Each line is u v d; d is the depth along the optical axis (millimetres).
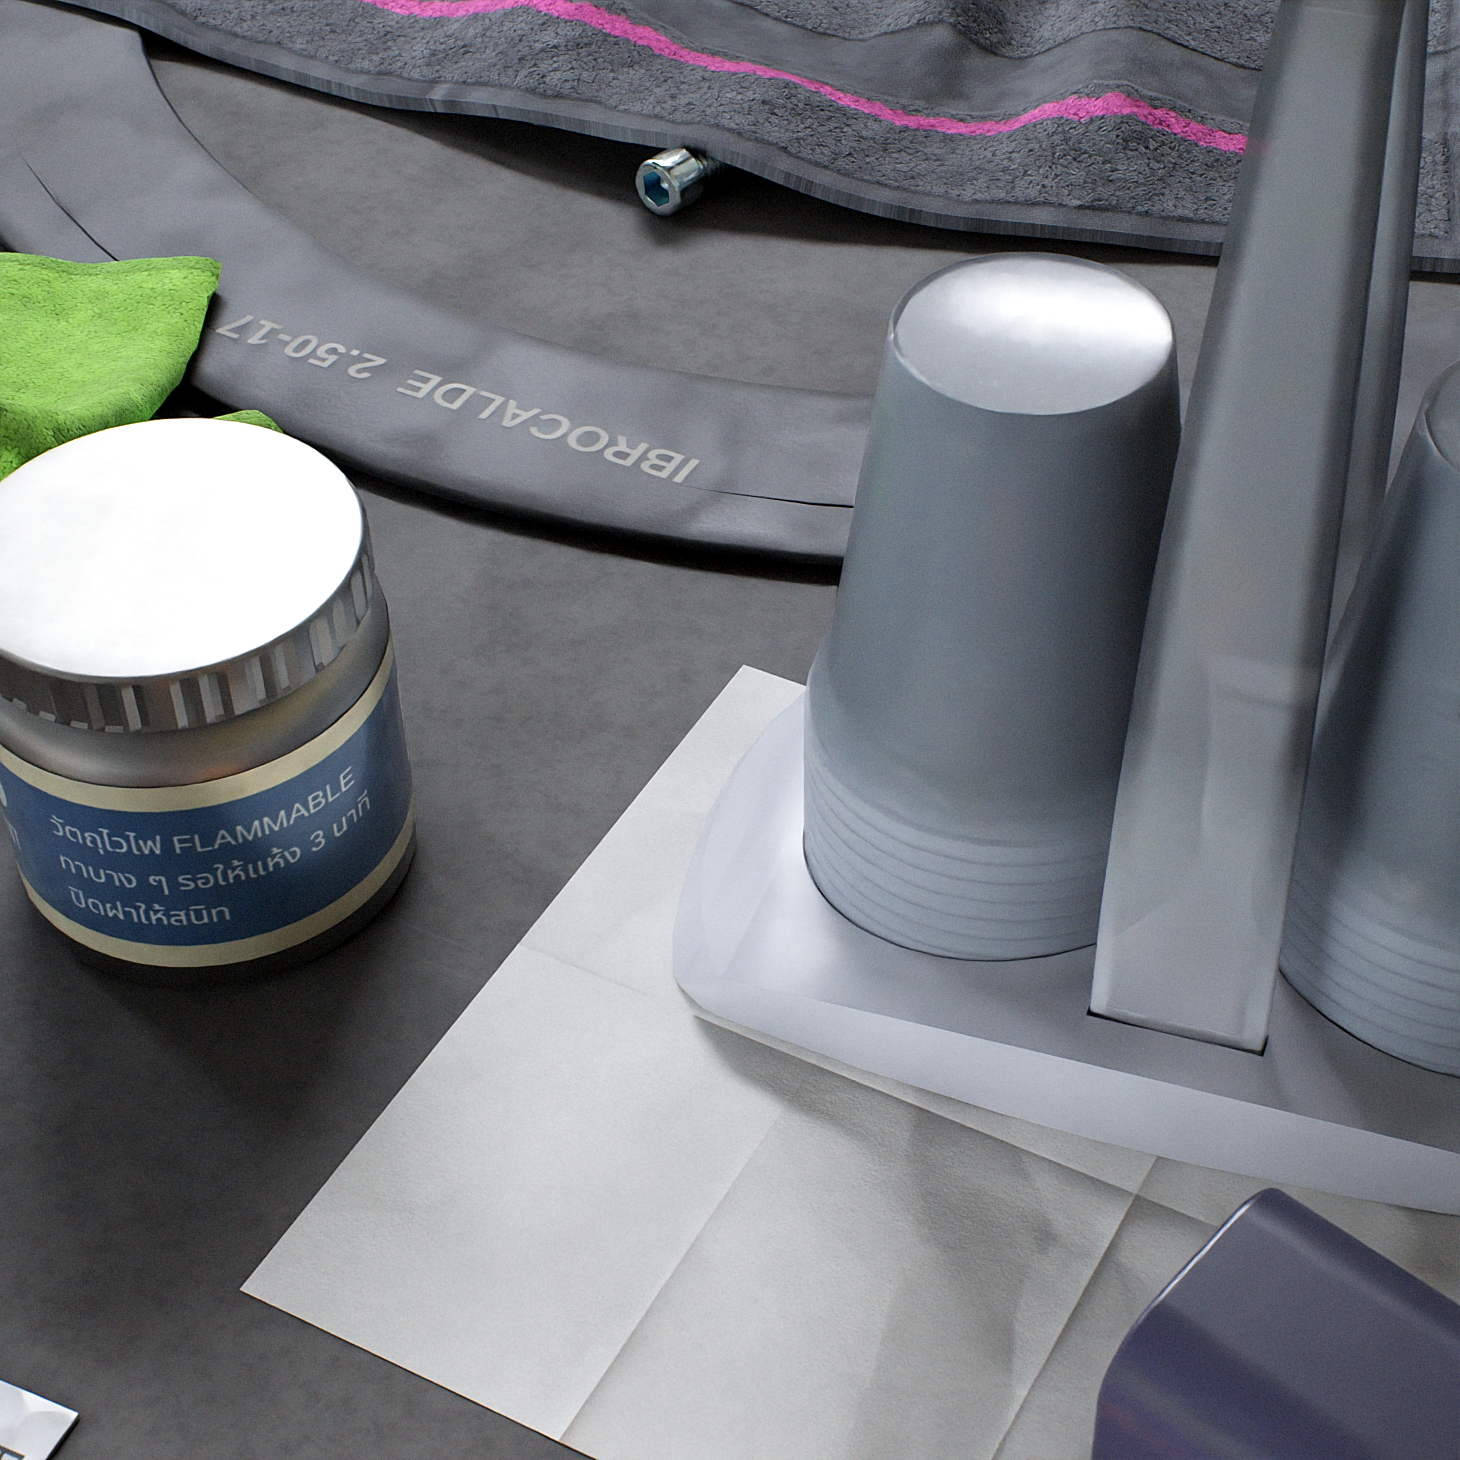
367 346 622
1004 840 450
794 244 657
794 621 559
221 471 478
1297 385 377
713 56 700
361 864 489
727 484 584
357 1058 479
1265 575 394
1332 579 393
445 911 504
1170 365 416
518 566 574
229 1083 476
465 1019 485
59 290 632
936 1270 445
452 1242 451
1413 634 411
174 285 629
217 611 451
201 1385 432
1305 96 358
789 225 663
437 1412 428
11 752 462
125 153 682
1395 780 425
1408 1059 451
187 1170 463
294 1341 438
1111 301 427
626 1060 477
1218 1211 452
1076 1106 459
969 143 676
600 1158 462
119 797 456
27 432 551
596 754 533
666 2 716
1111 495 416
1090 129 667
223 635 447
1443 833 423
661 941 497
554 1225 453
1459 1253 445
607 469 588
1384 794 428
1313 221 365
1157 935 470
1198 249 649
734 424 598
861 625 446
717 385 609
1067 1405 426
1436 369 607
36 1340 439
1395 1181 448
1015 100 691
